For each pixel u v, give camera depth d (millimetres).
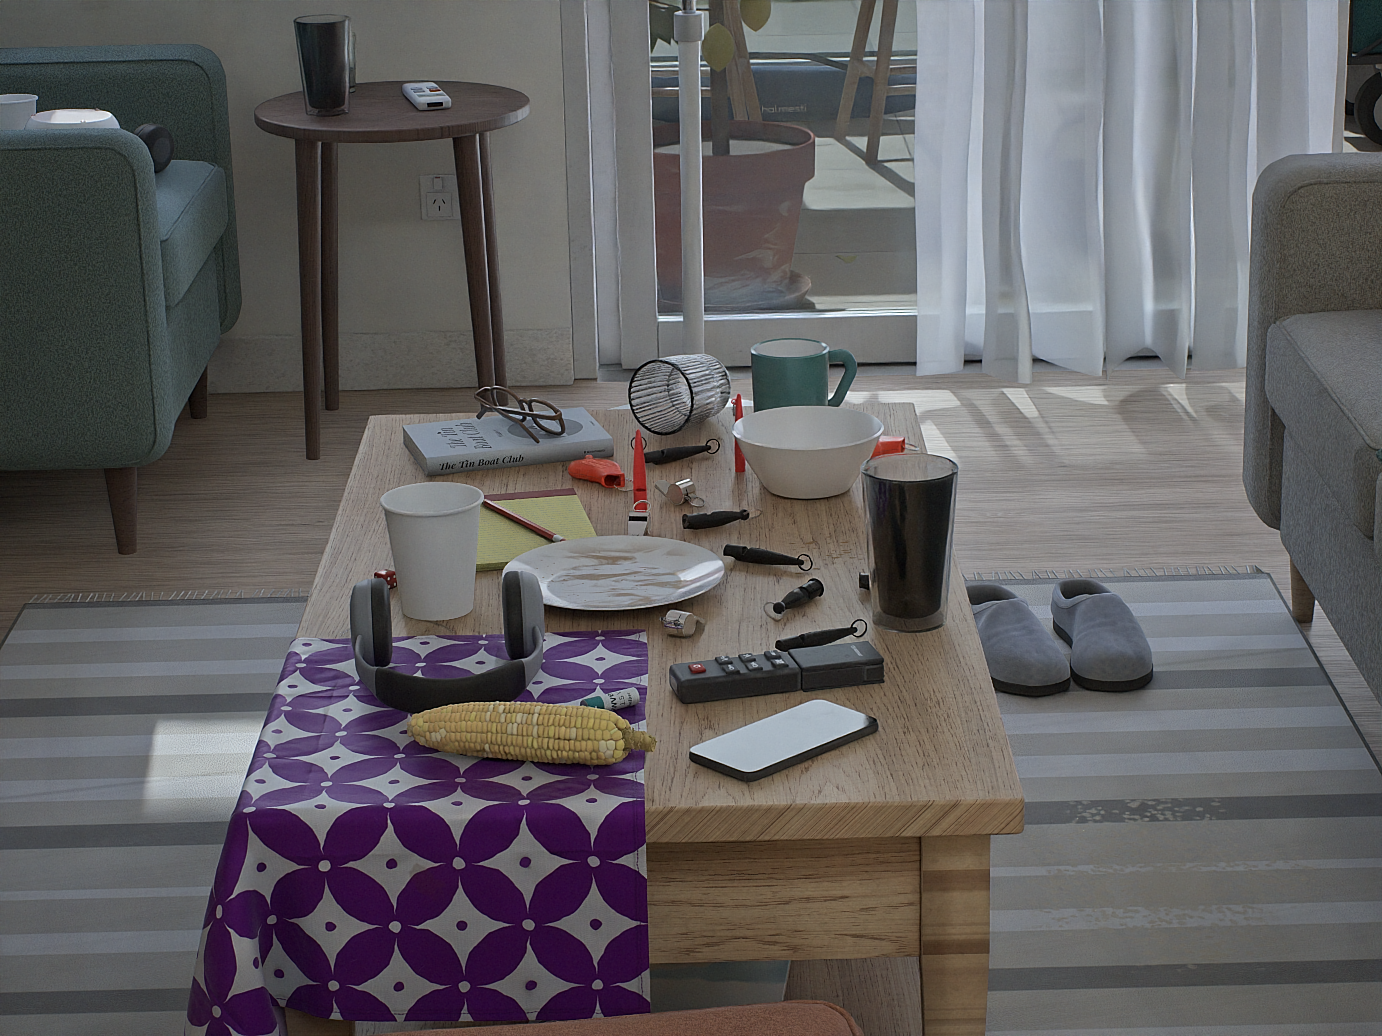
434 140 4910
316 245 4559
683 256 4606
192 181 4518
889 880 2356
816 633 2606
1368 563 3245
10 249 4043
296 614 3969
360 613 2548
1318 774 3386
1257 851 3195
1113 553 4144
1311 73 4818
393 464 3157
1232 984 2908
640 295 5043
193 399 4872
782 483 2991
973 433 4704
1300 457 3594
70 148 4015
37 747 3551
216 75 4704
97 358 4091
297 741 2433
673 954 2375
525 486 3073
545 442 3150
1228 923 3034
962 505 4362
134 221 4045
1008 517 4304
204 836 3296
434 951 2325
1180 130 4703
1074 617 3754
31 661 3825
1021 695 3635
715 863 2351
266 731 2448
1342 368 3370
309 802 2309
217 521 4372
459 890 2308
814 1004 2149
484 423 3222
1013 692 3630
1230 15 4691
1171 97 4742
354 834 2294
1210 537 4199
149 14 4843
